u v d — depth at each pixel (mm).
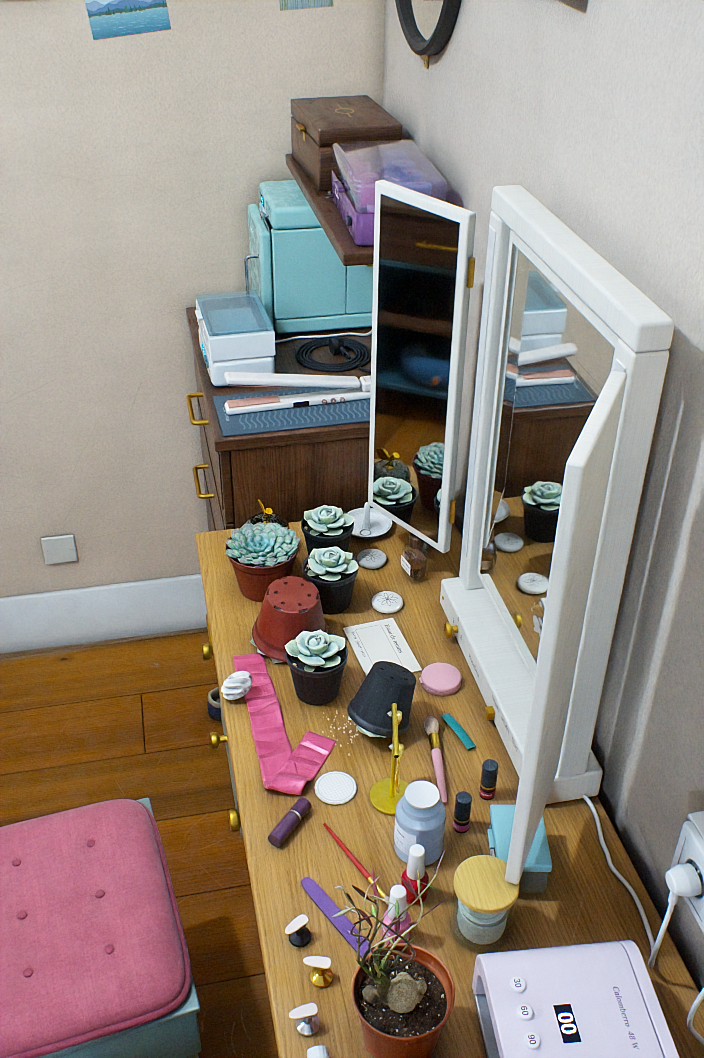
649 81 1096
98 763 2443
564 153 1324
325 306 2174
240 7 2024
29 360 2333
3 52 1982
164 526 2655
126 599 2738
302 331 2196
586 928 1237
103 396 2420
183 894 2156
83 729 2531
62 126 2076
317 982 1171
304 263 2111
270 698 1542
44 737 2508
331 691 1522
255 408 1911
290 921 1240
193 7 2007
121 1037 1491
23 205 2145
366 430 1895
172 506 2627
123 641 2795
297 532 1894
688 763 1183
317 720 1510
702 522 1092
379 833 1347
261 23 2048
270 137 2173
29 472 2489
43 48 1992
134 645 2782
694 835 1087
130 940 1540
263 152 2187
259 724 1498
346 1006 1154
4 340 2295
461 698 1550
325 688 1510
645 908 1260
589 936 1229
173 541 2686
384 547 1859
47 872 1634
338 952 1208
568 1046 1029
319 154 1928
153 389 2436
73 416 2432
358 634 1661
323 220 1842
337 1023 1138
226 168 2190
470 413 1831
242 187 2219
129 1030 1480
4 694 2626
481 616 1627
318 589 1669
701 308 1046
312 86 2134
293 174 2100
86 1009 1462
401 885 1186
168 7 1998
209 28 2034
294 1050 1113
